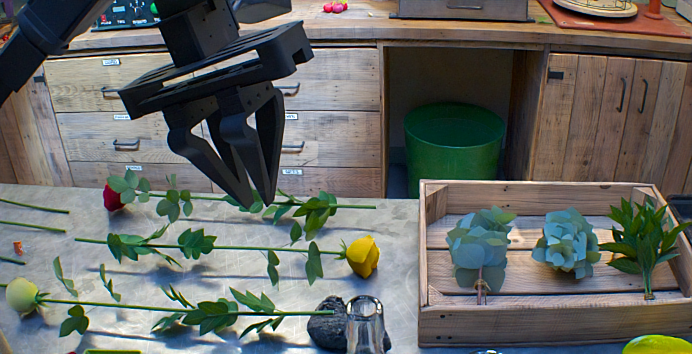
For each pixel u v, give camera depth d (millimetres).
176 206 950
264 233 946
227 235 944
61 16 334
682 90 1897
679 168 2060
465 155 2231
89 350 686
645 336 605
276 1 421
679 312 647
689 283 713
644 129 1998
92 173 2384
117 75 2132
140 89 401
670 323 658
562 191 908
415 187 2440
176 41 360
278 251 903
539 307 662
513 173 2529
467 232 805
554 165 2122
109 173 2372
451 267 838
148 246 858
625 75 1905
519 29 1897
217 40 372
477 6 1944
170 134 386
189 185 2353
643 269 741
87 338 731
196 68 341
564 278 797
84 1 334
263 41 327
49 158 2374
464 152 2223
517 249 871
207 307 722
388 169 2756
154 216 998
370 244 815
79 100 2205
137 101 397
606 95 1953
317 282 836
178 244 925
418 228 916
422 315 685
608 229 812
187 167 2308
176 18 351
